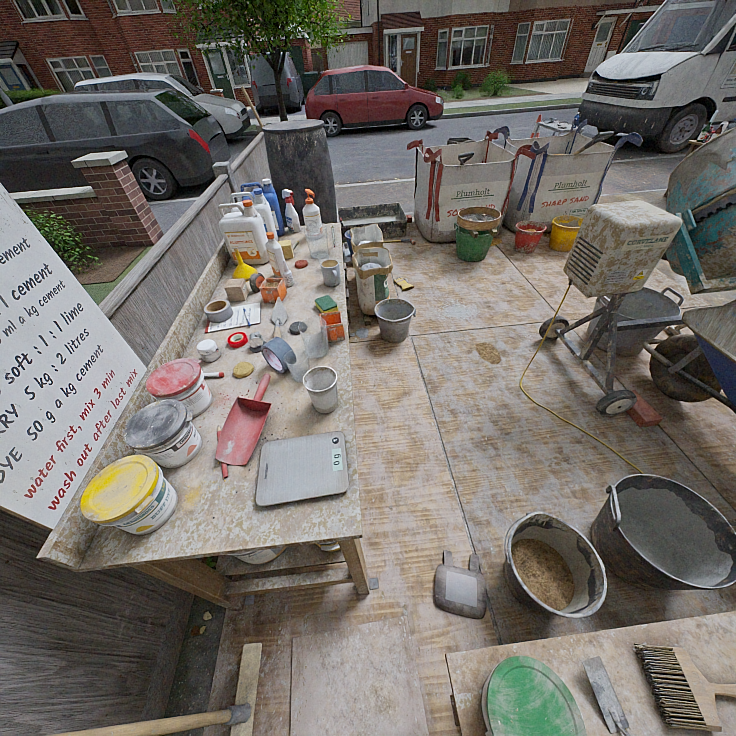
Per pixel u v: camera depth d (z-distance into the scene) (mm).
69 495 674
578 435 1761
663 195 4280
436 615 1236
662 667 766
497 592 1277
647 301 2198
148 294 1230
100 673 863
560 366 2141
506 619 1216
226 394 989
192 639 1230
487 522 1467
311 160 2616
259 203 1590
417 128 9000
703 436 1715
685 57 4859
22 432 595
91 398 754
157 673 1078
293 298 1365
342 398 951
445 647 1169
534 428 1809
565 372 2100
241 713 964
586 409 1882
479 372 2143
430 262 3288
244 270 1486
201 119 5470
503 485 1585
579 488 1554
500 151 3428
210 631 1244
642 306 2230
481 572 1330
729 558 1107
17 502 575
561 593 1188
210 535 694
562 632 1180
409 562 1369
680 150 5703
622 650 816
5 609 663
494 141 7247
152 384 858
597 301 2118
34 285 647
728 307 1552
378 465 1700
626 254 1359
